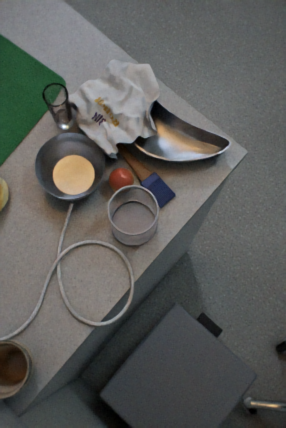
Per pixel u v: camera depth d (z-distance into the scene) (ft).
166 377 4.220
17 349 2.535
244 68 6.431
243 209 5.990
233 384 4.218
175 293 5.739
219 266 5.822
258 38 6.533
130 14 6.583
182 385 4.208
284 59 6.469
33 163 2.975
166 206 2.927
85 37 3.177
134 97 2.901
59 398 3.834
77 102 2.878
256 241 5.901
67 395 4.153
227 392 4.202
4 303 2.780
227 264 5.829
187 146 3.013
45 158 2.890
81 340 2.740
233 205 6.000
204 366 4.246
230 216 5.967
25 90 3.074
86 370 5.526
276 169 6.117
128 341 5.605
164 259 3.608
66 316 2.768
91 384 5.472
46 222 2.891
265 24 6.582
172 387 4.203
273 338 5.643
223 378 4.227
